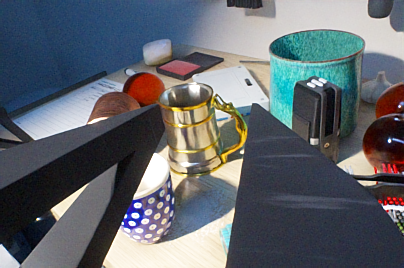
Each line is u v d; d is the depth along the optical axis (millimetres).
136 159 104
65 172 76
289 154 66
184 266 434
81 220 91
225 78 812
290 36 642
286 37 640
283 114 604
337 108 495
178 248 458
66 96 909
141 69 996
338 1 735
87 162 83
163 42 971
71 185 79
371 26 713
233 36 976
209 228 479
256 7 793
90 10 1432
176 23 1112
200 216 499
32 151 78
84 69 1734
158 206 428
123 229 446
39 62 1878
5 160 74
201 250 451
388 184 313
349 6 725
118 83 933
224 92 754
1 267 475
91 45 1567
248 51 965
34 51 1844
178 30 1122
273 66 585
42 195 71
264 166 62
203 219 494
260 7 872
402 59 703
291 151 67
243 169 62
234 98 726
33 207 69
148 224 434
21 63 1817
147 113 107
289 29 846
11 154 77
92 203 94
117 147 94
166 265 439
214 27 1009
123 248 471
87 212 92
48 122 802
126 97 665
